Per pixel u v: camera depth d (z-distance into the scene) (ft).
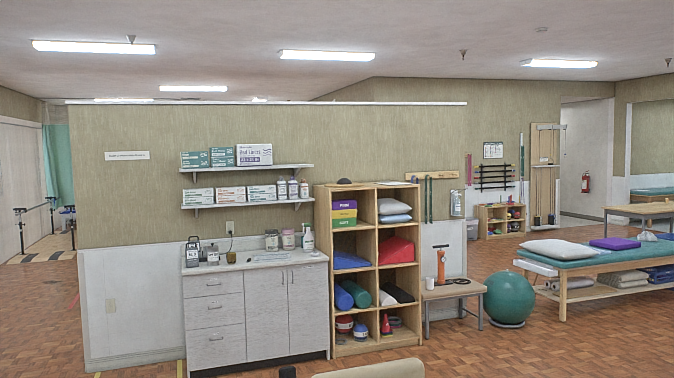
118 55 19.927
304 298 13.059
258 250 14.183
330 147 14.755
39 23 14.721
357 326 14.112
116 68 23.031
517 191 31.429
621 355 13.311
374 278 13.882
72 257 27.289
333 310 13.390
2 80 25.875
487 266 23.212
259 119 14.028
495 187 30.633
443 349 13.987
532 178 31.561
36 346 14.946
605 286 17.257
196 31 16.209
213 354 12.415
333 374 5.283
